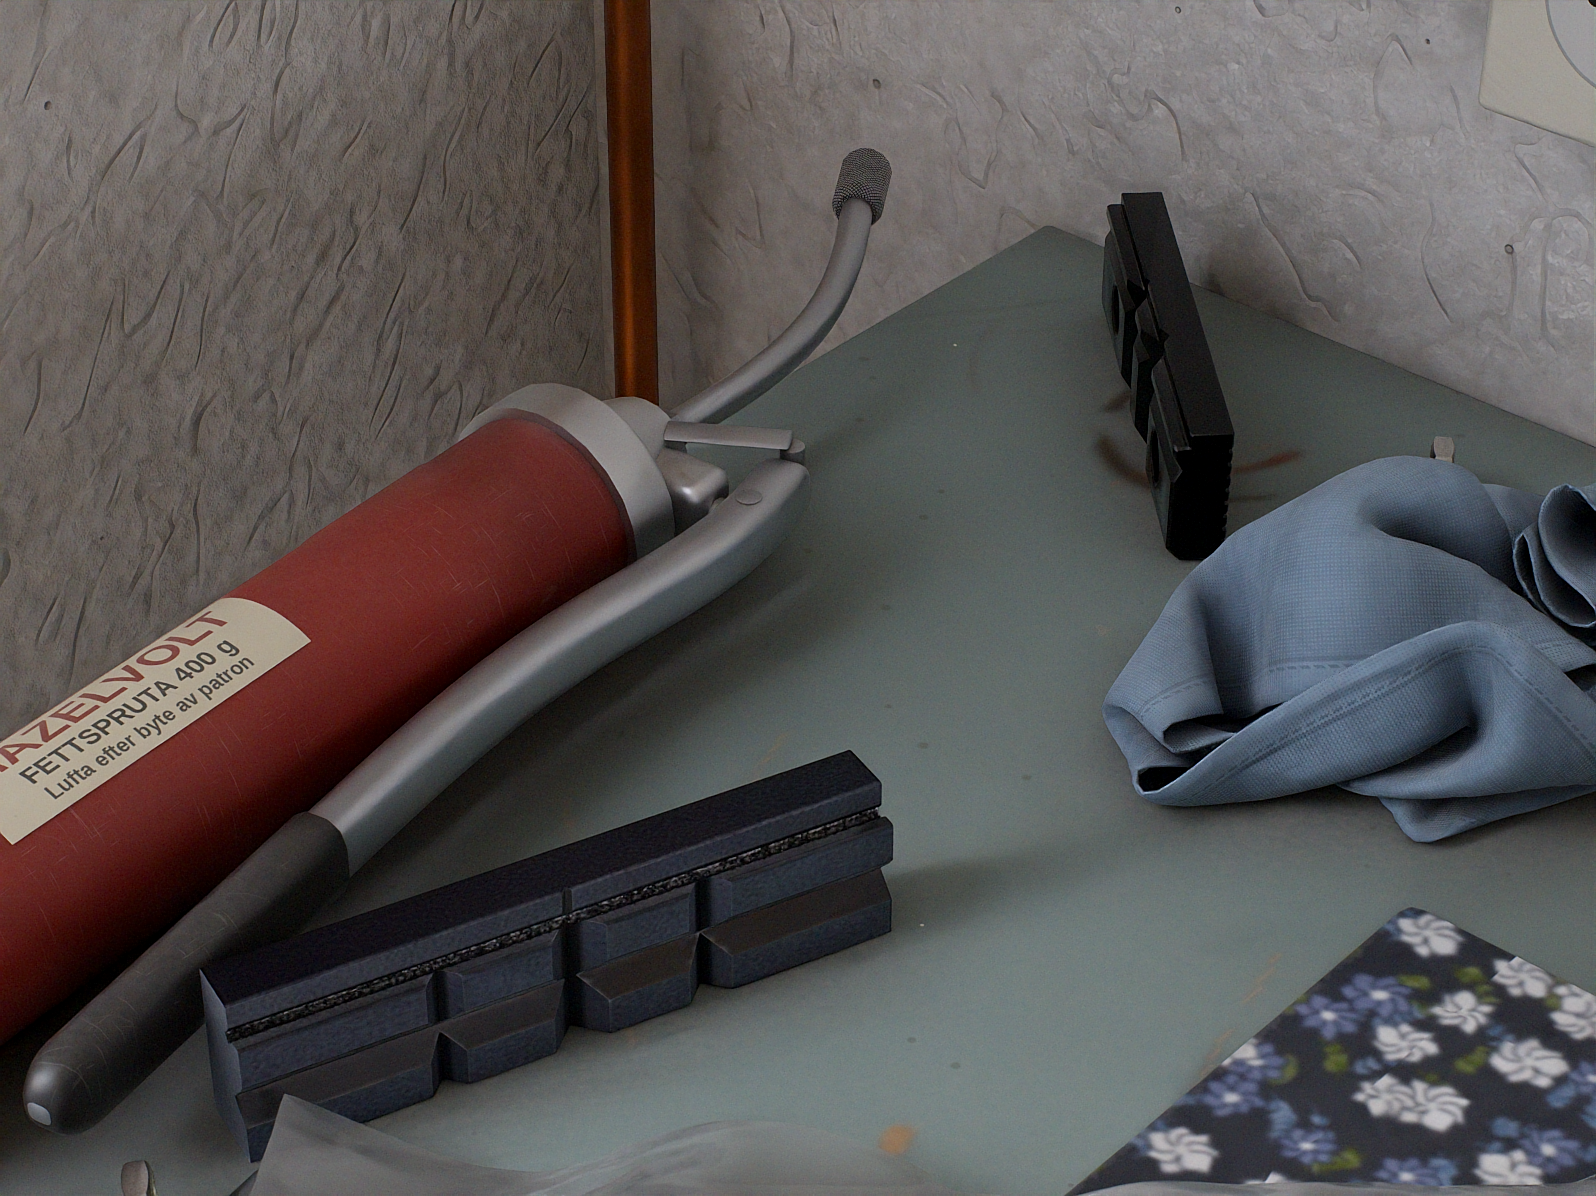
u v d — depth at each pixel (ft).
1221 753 2.851
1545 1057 2.663
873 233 3.919
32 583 3.743
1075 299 3.586
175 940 2.572
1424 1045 2.673
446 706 2.812
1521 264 3.353
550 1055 2.666
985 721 3.008
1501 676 2.814
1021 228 3.766
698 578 2.989
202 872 2.713
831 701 3.030
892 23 3.764
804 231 3.991
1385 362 3.489
